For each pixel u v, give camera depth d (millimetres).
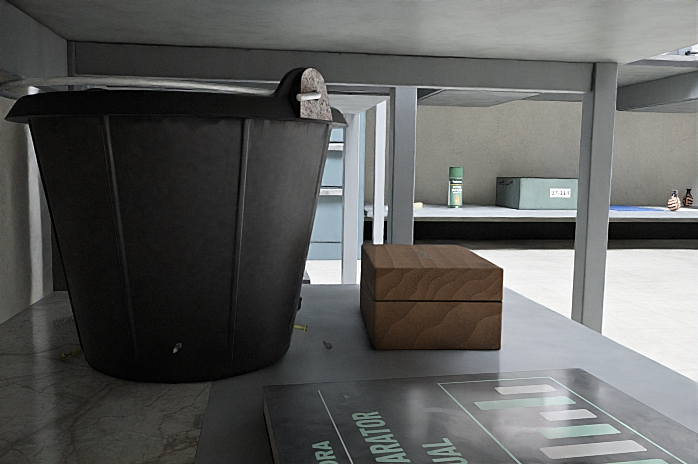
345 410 449
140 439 442
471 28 797
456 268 668
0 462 405
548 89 1033
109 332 546
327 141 608
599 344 709
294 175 556
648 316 1681
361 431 414
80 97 478
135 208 505
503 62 1018
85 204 517
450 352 669
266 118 509
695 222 3577
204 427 469
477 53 972
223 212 518
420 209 2884
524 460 377
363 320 801
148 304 528
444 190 3359
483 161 3372
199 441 446
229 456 423
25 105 507
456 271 667
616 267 2514
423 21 763
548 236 3463
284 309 597
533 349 685
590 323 1078
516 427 424
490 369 615
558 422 434
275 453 407
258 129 514
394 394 482
